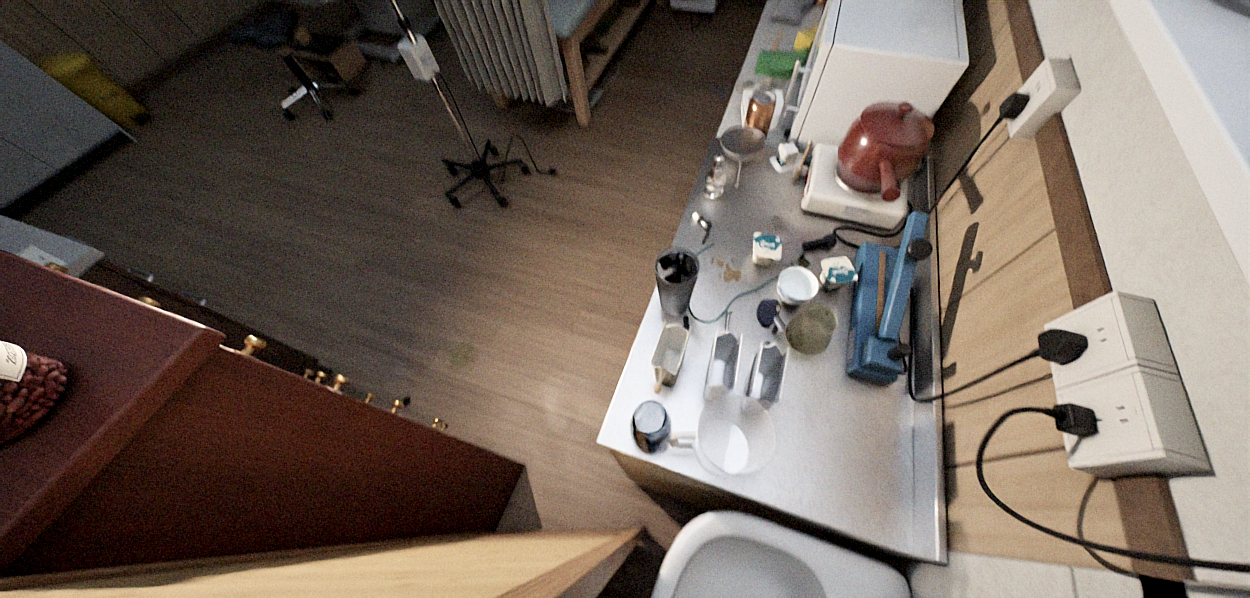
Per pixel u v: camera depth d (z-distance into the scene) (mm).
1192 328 355
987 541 502
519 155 2349
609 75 2740
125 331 419
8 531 330
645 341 800
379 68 2857
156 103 2709
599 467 1470
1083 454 386
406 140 2444
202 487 470
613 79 2715
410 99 2658
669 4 3224
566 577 230
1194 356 347
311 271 1958
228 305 1870
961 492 570
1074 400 410
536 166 2297
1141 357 363
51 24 2348
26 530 339
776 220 951
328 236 2069
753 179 1022
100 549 397
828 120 986
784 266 881
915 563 621
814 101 958
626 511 1395
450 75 2789
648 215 2086
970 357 632
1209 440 322
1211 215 364
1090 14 587
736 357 661
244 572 375
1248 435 301
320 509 642
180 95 2750
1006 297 590
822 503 646
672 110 2527
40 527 347
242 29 2226
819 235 924
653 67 2775
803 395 736
